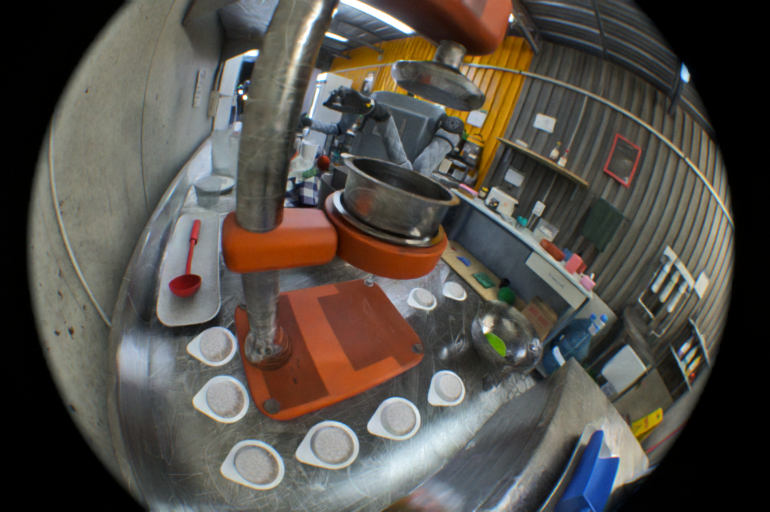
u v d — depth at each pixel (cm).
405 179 20.7
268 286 14.0
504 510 6.2
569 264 112.7
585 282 101.2
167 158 29.5
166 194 26.9
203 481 5.9
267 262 12.0
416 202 13.3
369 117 63.4
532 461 10.9
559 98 122.2
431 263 15.9
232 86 123.0
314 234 13.3
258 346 17.6
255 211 10.4
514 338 33.5
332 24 261.0
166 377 12.5
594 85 87.9
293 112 8.6
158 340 15.0
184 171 36.0
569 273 112.0
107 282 10.0
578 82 99.6
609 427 11.9
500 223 148.8
